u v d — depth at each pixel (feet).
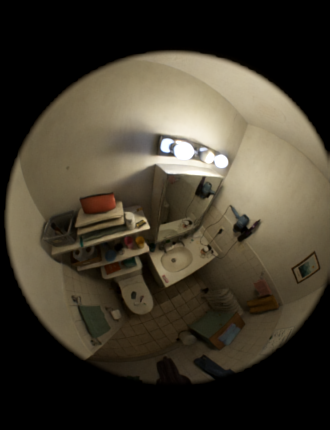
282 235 1.455
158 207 1.780
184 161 1.714
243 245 2.706
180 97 0.654
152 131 1.028
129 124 0.797
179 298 4.275
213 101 0.757
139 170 1.441
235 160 2.262
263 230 2.018
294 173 0.819
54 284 0.487
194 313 3.660
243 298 2.606
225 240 3.402
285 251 1.335
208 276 4.678
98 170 1.053
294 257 1.015
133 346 1.493
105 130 0.691
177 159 1.615
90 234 1.157
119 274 2.586
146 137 1.068
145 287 3.364
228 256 3.360
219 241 3.683
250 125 1.255
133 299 2.848
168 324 3.036
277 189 1.422
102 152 0.902
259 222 2.113
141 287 3.315
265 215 1.907
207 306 4.007
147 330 2.556
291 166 0.829
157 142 1.207
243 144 1.795
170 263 3.655
